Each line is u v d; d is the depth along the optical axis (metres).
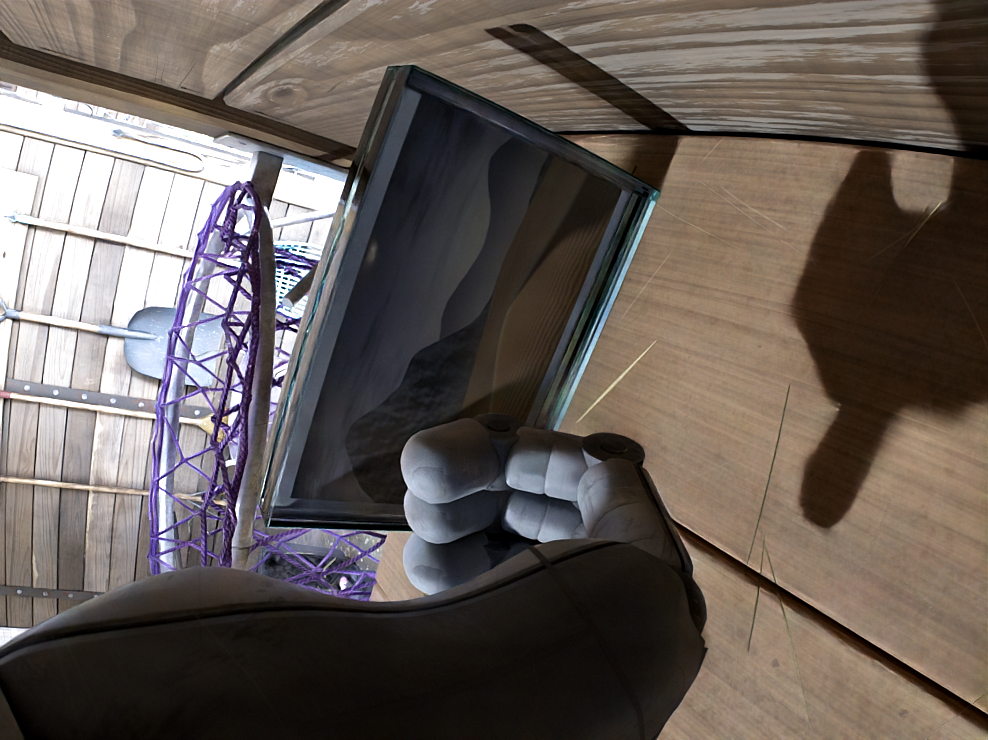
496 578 0.072
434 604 0.067
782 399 0.183
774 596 0.174
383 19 0.209
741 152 0.206
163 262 2.565
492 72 0.241
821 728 0.151
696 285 0.216
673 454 0.214
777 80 0.159
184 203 2.534
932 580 0.136
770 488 0.182
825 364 0.172
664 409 0.221
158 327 2.613
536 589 0.069
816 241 0.179
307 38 0.261
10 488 2.421
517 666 0.061
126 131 2.268
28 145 2.065
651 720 0.074
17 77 0.422
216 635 0.050
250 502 0.437
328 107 0.406
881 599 0.146
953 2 0.090
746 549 0.185
